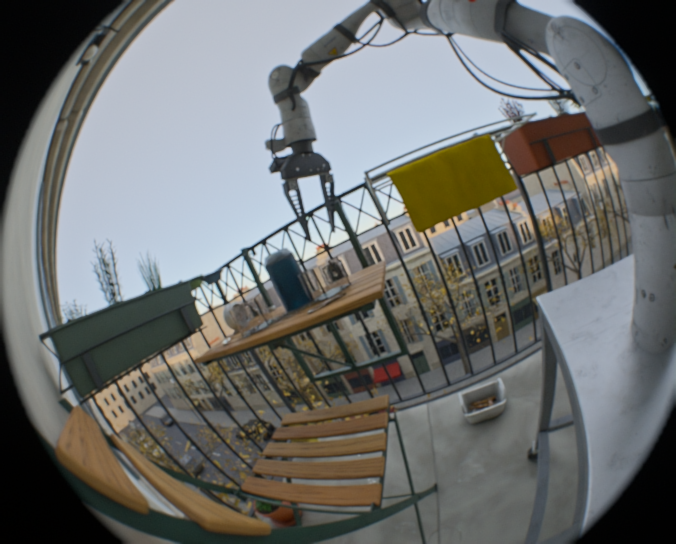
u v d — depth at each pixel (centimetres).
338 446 37.6
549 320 22.4
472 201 46.1
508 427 51.5
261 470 34.4
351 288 48.3
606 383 8.0
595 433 5.3
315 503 23.4
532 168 47.4
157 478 6.8
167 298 47.9
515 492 25.9
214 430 55.2
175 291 51.4
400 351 78.7
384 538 30.1
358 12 20.8
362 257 74.0
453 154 44.4
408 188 48.0
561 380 51.3
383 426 39.1
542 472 19.2
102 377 21.0
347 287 52.6
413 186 47.4
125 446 11.1
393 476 56.6
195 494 8.1
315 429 45.9
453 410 76.2
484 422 60.8
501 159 41.9
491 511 24.5
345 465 31.6
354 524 12.4
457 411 74.4
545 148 41.6
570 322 18.7
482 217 67.5
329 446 38.4
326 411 52.2
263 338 41.7
